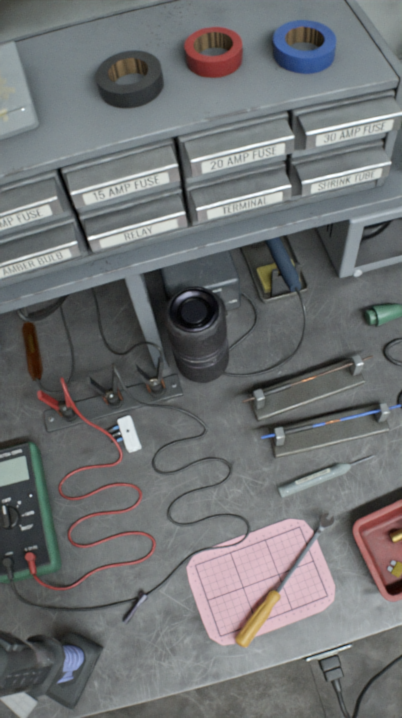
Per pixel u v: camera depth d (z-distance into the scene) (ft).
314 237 3.410
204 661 2.533
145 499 2.858
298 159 2.062
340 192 2.280
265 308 3.241
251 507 2.810
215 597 2.640
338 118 1.843
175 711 4.987
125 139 1.781
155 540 2.774
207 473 2.892
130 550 2.761
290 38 1.895
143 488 2.881
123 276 2.272
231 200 2.019
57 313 3.314
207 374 2.955
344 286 3.266
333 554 2.692
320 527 2.703
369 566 2.550
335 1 2.013
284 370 3.087
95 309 3.307
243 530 2.768
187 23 2.003
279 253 3.057
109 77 1.845
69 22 2.205
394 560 2.647
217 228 2.275
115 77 1.886
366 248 3.036
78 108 1.854
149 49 1.954
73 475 2.928
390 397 2.988
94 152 1.785
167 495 2.860
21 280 2.226
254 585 2.651
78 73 1.928
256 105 1.806
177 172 1.828
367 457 2.870
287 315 3.215
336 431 2.895
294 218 2.273
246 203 2.045
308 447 2.872
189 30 1.985
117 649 2.575
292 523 2.757
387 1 2.477
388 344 3.085
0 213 1.773
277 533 2.743
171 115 1.810
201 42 1.902
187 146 1.828
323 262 3.338
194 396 3.060
